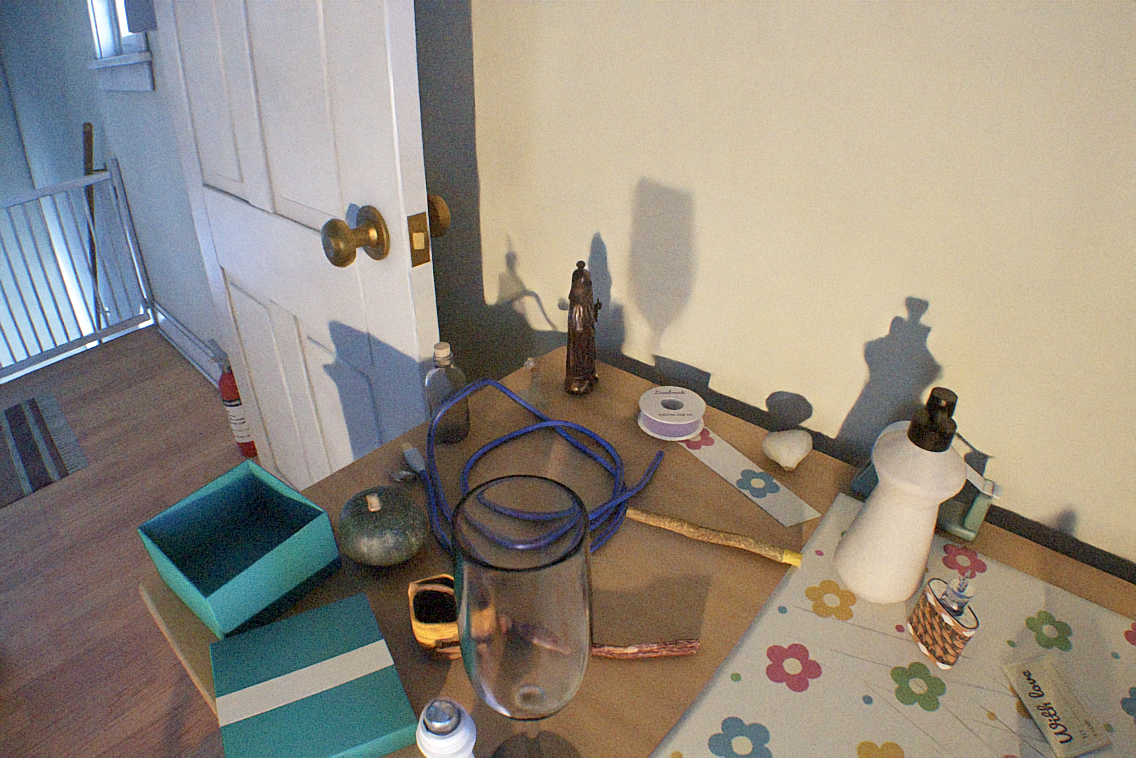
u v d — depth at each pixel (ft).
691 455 2.009
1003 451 1.717
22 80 11.519
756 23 1.728
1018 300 1.545
